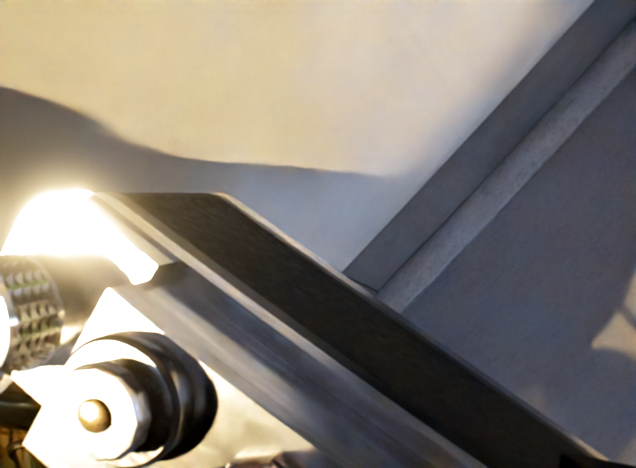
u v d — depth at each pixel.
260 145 0.352
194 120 0.325
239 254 0.145
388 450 0.109
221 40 0.305
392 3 0.333
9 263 0.109
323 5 0.317
